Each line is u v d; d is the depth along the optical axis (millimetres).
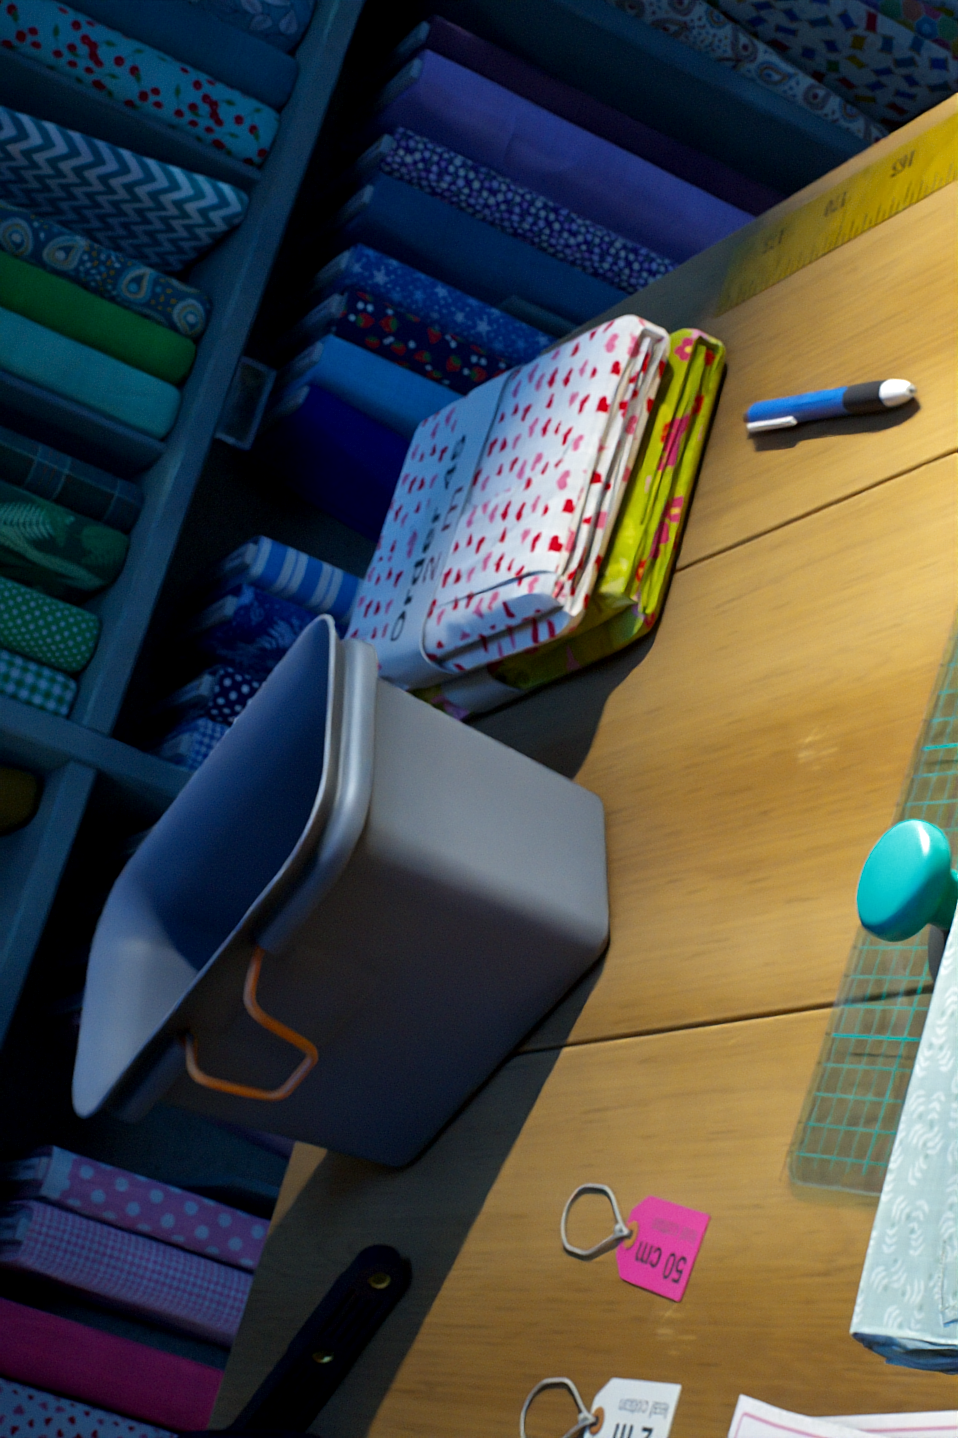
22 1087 2710
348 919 1107
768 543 1154
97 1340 2453
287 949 1115
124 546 2583
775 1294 929
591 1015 1129
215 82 2696
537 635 1220
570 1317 1046
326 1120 1196
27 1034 2721
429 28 2820
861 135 3020
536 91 2857
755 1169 971
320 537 2939
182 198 2675
